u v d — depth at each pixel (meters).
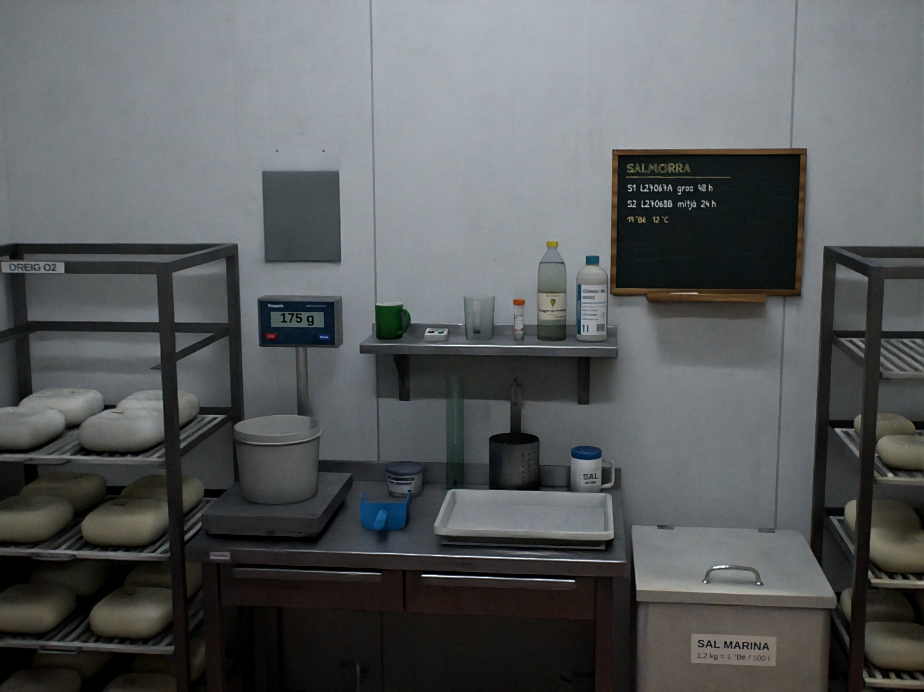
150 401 3.177
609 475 3.326
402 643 3.512
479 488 3.336
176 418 2.851
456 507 3.104
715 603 2.775
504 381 3.343
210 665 2.938
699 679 2.815
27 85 3.363
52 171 3.397
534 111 3.208
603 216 3.233
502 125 3.225
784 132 3.141
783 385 3.252
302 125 3.290
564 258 3.265
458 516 3.022
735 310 3.234
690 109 3.159
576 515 3.025
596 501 3.104
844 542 3.013
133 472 3.522
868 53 3.083
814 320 3.213
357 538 2.912
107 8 3.299
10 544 3.039
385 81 3.242
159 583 3.238
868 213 3.150
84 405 3.219
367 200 3.303
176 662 2.948
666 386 3.291
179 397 3.223
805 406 3.255
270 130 3.302
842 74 3.099
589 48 3.164
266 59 3.271
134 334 3.450
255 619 3.555
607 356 3.095
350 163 3.291
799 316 3.216
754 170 3.154
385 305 3.287
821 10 3.079
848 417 3.246
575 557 2.767
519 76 3.198
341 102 3.266
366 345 3.167
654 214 3.204
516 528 2.919
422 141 3.258
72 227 3.418
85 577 3.282
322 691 3.568
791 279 3.190
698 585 2.814
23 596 3.120
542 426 3.352
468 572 2.812
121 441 2.918
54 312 3.468
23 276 3.408
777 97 3.128
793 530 3.215
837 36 3.085
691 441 3.308
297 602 2.882
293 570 2.834
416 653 3.512
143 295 3.427
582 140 3.206
